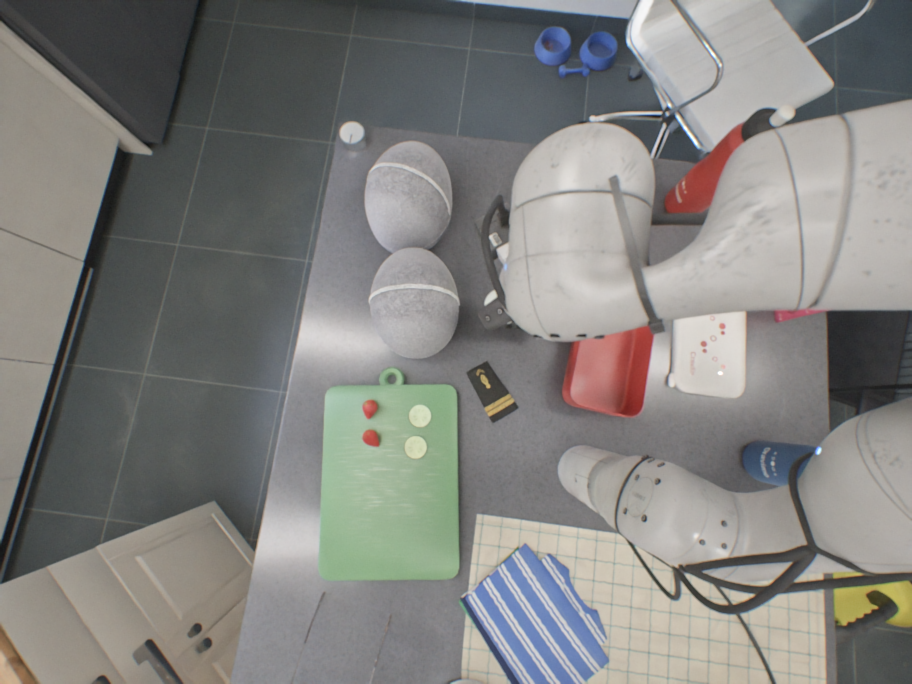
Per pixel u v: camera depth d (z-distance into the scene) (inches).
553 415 26.48
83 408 62.54
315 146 69.87
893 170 4.27
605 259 6.30
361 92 71.60
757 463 24.52
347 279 28.06
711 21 52.00
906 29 73.35
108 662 33.90
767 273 5.18
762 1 52.51
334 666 24.08
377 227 25.52
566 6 70.24
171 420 62.20
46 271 56.92
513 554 24.84
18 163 51.90
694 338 26.99
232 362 63.66
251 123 70.64
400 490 25.08
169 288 65.71
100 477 60.83
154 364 63.65
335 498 25.02
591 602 24.58
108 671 33.44
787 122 20.81
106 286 65.79
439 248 28.42
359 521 24.79
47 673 30.23
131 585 40.28
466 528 25.34
